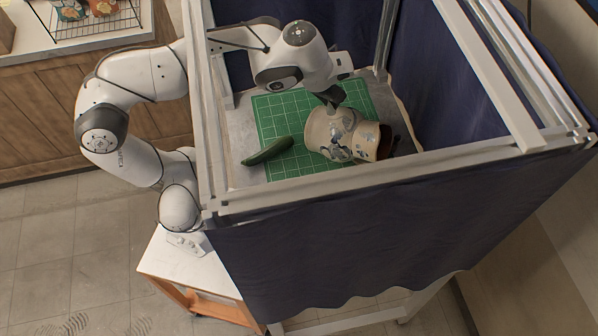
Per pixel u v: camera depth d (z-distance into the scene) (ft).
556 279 4.106
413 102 4.731
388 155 4.702
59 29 5.634
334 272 2.944
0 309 6.793
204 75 2.461
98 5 5.482
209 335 6.510
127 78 2.698
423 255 3.144
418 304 5.337
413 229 2.555
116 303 6.802
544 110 2.366
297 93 5.212
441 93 3.986
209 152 2.211
